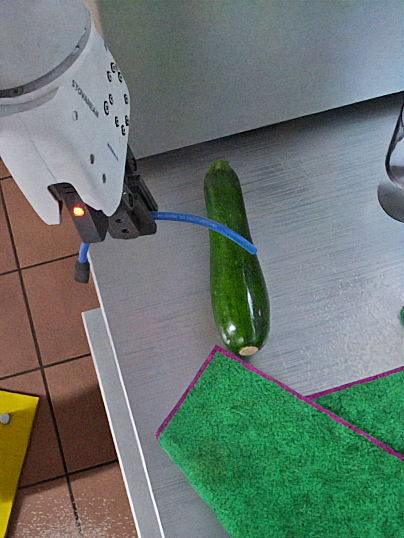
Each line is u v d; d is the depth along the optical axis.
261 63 0.765
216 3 0.680
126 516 1.609
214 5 0.681
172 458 0.754
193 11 0.681
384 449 0.757
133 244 0.842
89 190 0.513
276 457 0.756
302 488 0.746
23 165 0.497
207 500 0.736
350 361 0.796
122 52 0.700
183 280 0.827
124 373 0.794
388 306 0.815
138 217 0.605
